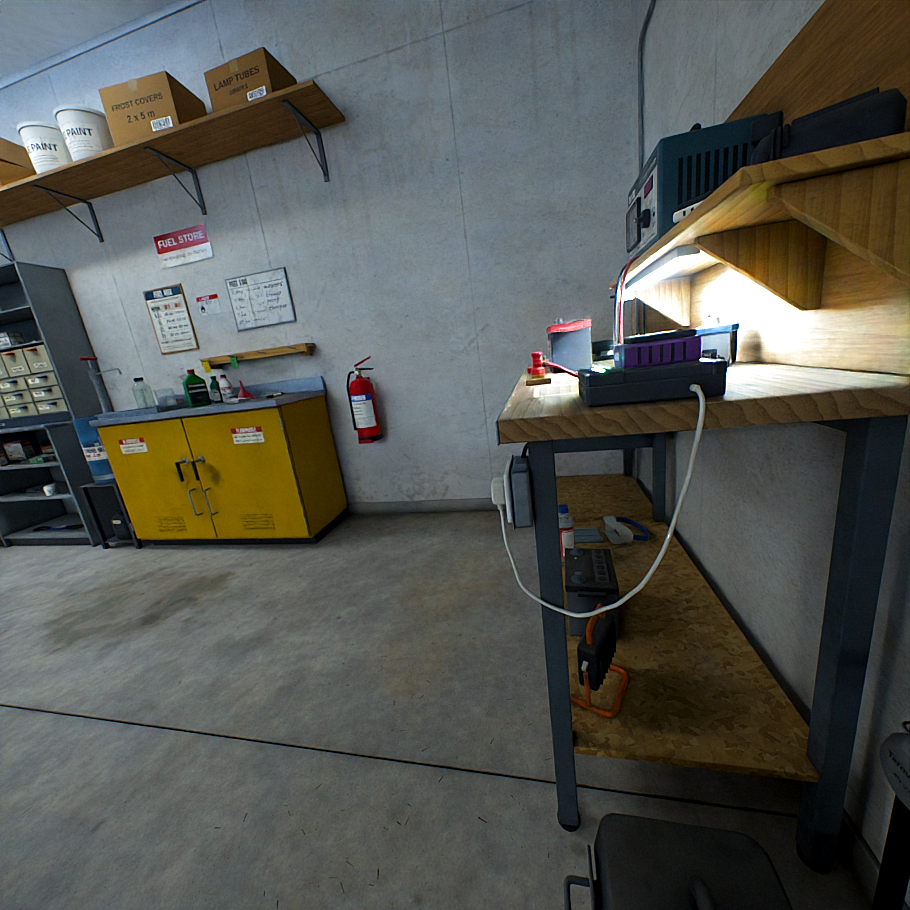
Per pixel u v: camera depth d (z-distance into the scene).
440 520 2.414
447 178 2.009
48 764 1.109
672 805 0.823
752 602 0.995
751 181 0.436
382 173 2.070
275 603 1.756
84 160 2.068
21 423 2.798
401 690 1.201
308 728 1.114
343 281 2.274
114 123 1.983
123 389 2.849
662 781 0.869
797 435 0.770
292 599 1.770
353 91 1.996
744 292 0.888
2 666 1.568
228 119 1.884
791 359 0.739
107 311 2.695
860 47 0.542
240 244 2.351
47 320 2.558
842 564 0.564
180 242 2.428
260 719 1.164
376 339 2.325
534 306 2.083
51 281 2.594
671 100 1.297
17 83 2.387
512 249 2.032
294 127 2.010
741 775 0.860
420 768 0.964
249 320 2.464
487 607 1.537
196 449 2.226
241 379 2.606
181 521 2.399
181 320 2.575
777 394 0.496
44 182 2.205
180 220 2.395
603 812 0.827
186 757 1.075
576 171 1.878
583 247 1.958
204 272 2.454
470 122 1.920
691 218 0.578
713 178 0.763
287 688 1.267
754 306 0.852
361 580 1.852
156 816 0.934
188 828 0.900
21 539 2.934
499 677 1.201
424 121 1.962
